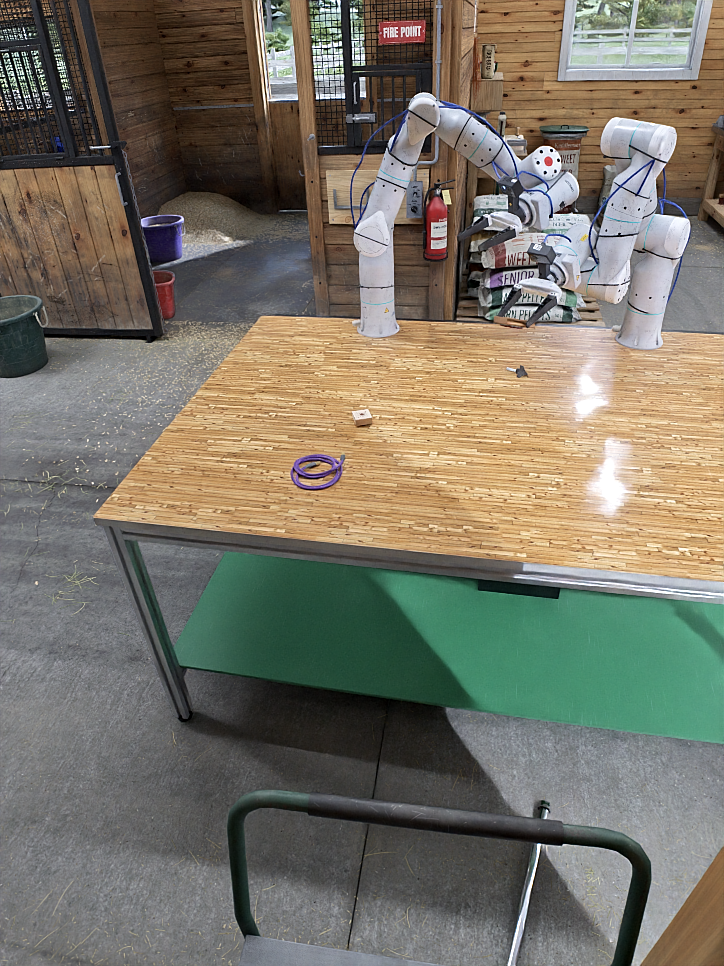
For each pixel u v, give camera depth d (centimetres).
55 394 400.9
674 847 167.6
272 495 159.0
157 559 271.0
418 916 157.7
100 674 223.3
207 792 186.8
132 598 172.8
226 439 181.5
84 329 465.5
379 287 224.6
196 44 665.1
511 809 178.7
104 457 338.1
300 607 213.4
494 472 162.7
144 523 152.6
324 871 167.5
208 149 727.2
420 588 218.0
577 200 692.0
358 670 191.7
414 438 177.4
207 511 155.0
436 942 152.8
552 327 235.2
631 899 83.3
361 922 157.2
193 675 221.5
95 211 411.4
